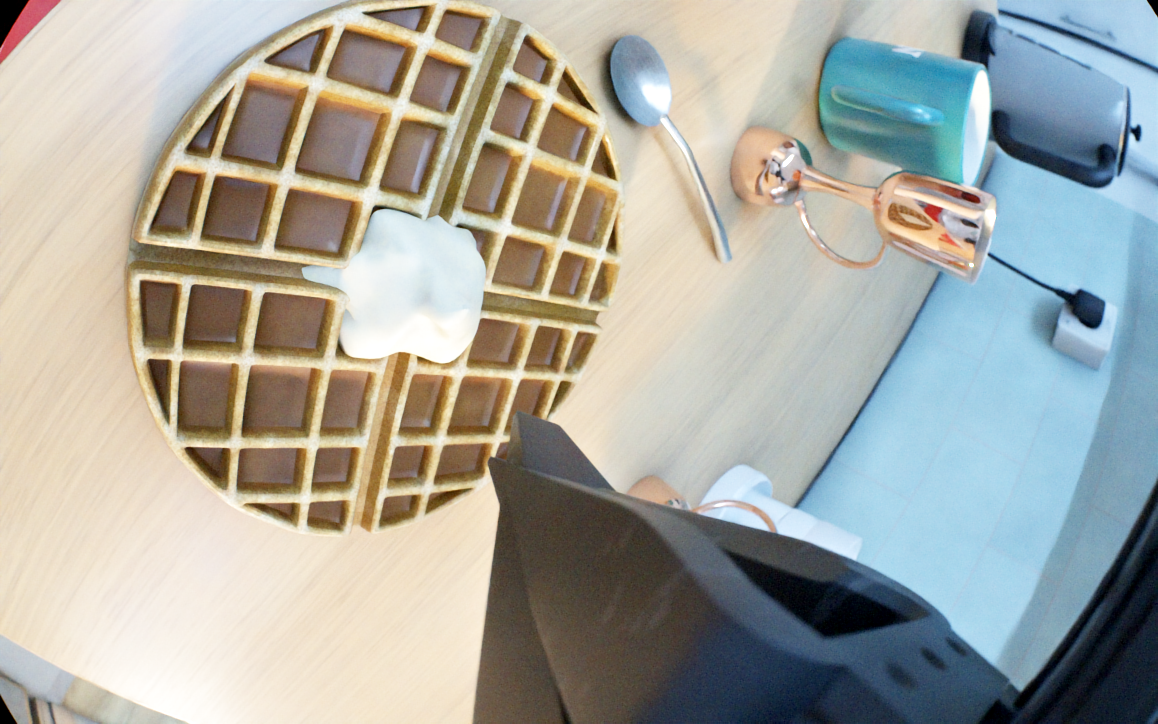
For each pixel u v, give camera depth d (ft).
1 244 0.296
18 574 0.373
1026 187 2.348
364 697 0.838
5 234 0.296
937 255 0.732
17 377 0.344
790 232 1.160
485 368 0.682
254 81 0.393
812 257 1.274
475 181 0.592
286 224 0.472
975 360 1.976
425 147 0.536
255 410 0.517
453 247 0.554
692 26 0.750
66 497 0.413
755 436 1.425
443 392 0.665
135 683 0.519
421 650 0.890
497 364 0.706
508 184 0.611
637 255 0.869
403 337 0.542
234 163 0.400
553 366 0.773
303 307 0.516
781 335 1.307
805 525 1.266
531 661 0.198
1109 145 1.369
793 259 1.212
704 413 1.196
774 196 0.919
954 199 0.693
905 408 1.988
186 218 0.402
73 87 0.297
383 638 0.818
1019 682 1.268
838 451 1.996
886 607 0.225
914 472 1.838
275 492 0.548
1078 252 2.027
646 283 0.909
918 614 0.218
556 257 0.687
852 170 1.267
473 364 0.676
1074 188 2.226
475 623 0.960
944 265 0.736
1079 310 1.697
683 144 0.779
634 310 0.915
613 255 0.751
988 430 1.803
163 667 0.549
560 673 0.178
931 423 1.913
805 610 0.231
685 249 0.942
